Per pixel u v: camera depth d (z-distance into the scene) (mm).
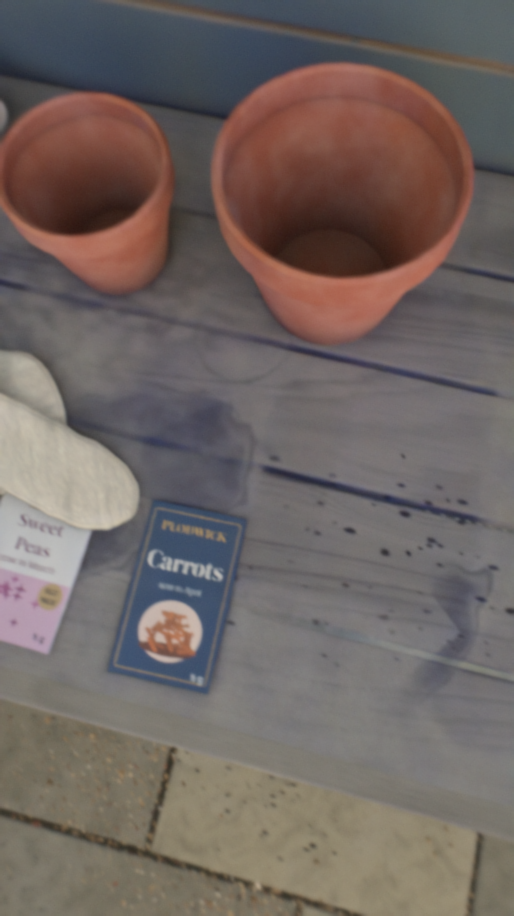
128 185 512
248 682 442
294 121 434
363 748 429
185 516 472
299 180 479
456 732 432
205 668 442
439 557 463
